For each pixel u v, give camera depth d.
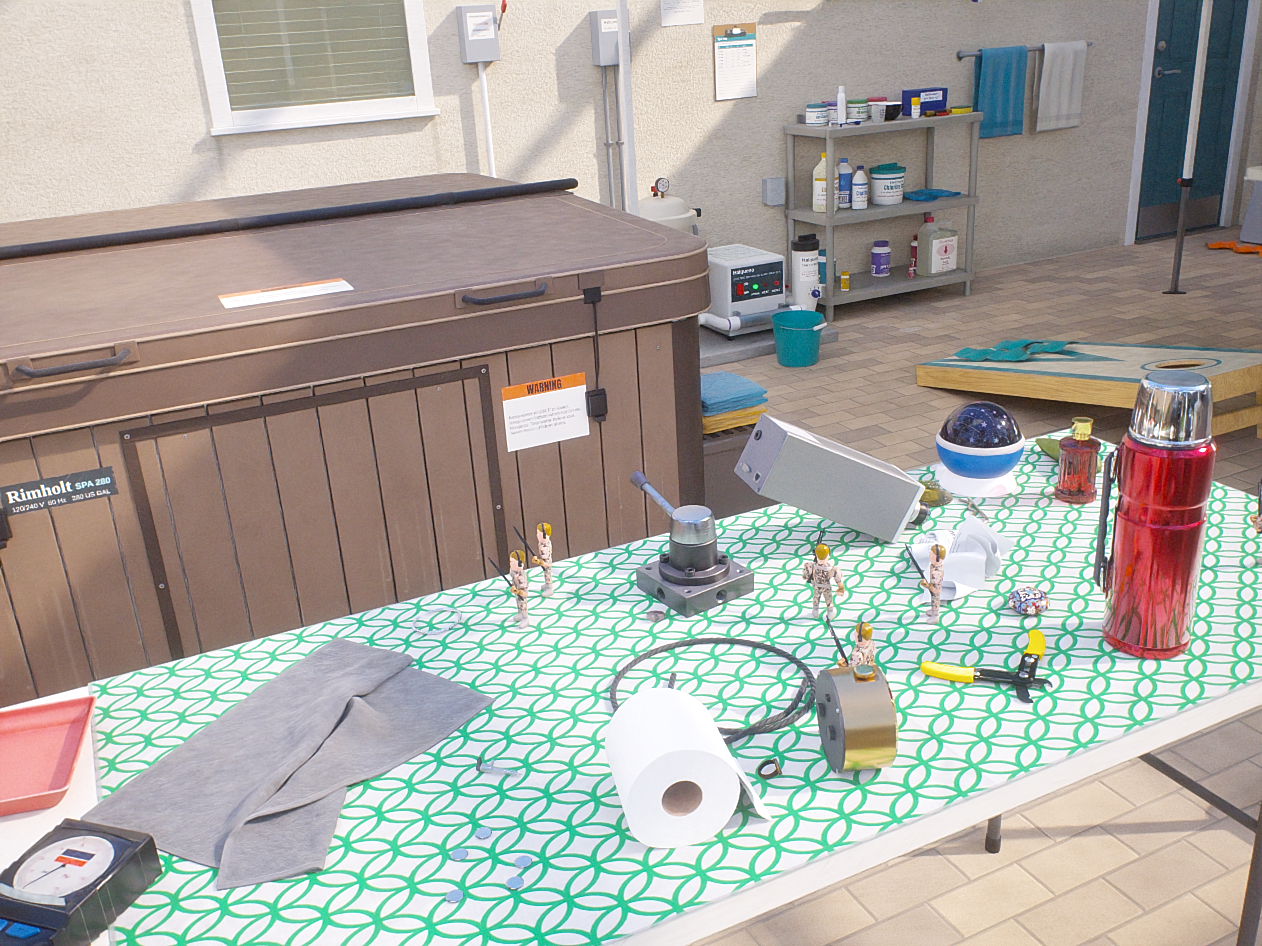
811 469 1.523
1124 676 1.267
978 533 1.477
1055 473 1.806
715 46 5.311
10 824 1.137
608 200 5.322
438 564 2.627
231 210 3.573
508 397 2.561
